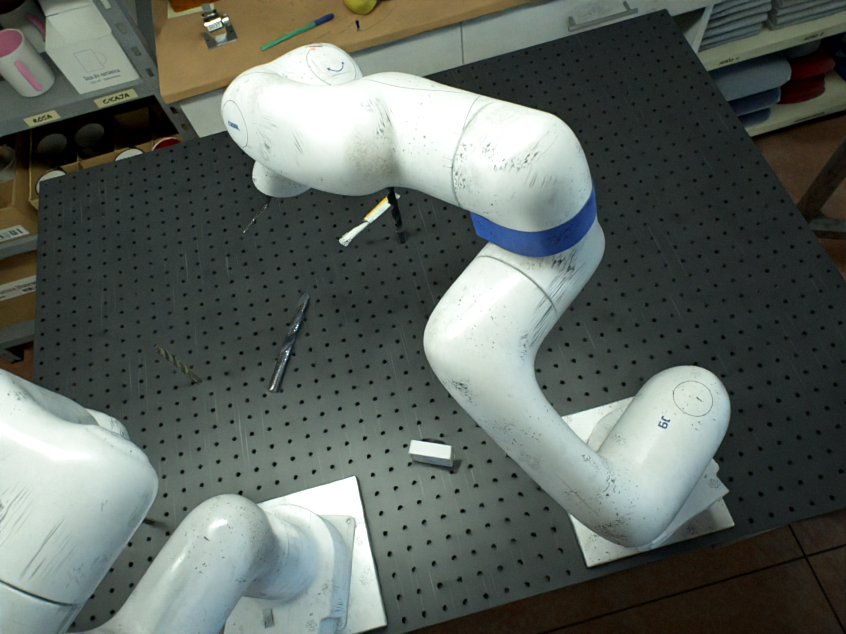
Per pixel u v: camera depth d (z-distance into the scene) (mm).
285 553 604
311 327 932
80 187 1104
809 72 1846
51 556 338
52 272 1029
